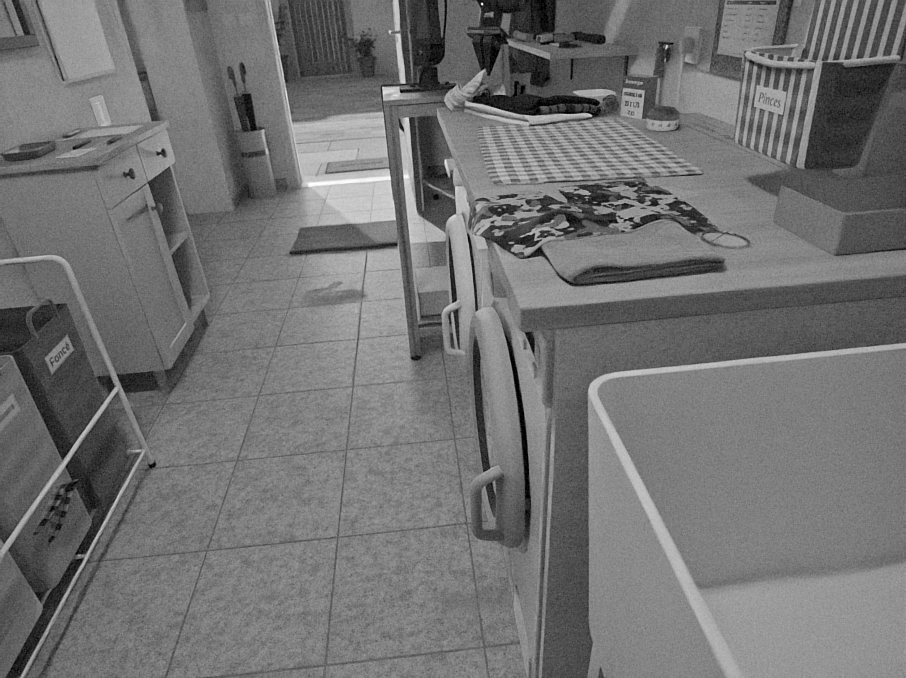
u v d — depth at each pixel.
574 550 0.792
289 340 2.338
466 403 1.914
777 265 0.631
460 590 1.308
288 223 3.615
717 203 0.820
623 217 0.738
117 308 1.834
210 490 1.623
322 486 1.616
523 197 0.880
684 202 0.824
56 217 1.668
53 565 1.267
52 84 1.972
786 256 0.650
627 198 0.851
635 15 1.744
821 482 0.624
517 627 1.169
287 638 1.226
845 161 0.712
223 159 3.794
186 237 2.287
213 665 1.180
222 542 1.460
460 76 4.065
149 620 1.276
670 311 0.594
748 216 0.768
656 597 0.397
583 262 0.608
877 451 0.610
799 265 0.628
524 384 0.832
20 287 1.729
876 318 0.637
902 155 0.840
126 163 1.780
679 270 0.619
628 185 0.906
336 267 2.964
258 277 2.907
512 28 2.731
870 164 0.903
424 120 4.196
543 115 1.349
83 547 1.465
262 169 4.018
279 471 1.677
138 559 1.425
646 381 0.539
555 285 0.615
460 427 1.808
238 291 2.775
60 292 1.787
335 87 9.685
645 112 1.371
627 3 1.795
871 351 0.548
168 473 1.692
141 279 1.815
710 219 0.765
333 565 1.384
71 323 1.411
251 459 1.730
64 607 1.313
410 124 3.347
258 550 1.433
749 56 0.780
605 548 0.529
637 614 0.451
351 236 3.318
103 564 1.415
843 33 0.734
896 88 0.810
